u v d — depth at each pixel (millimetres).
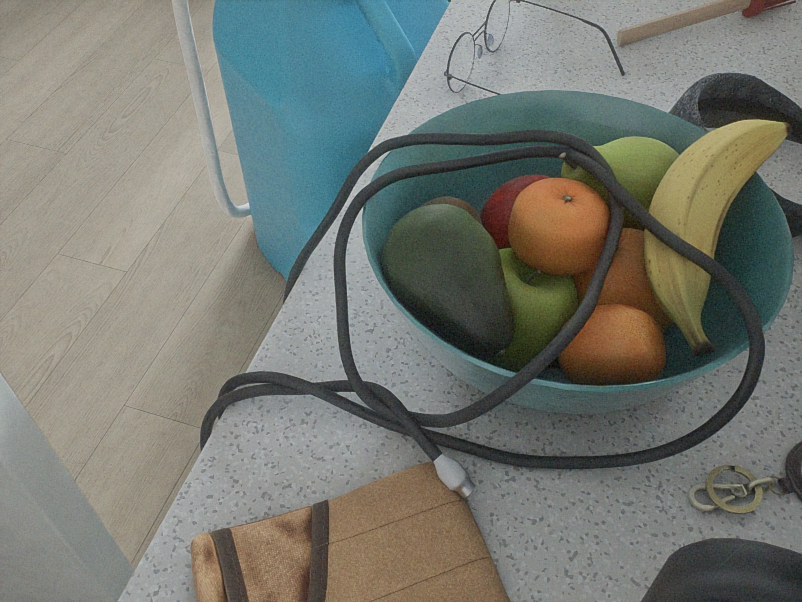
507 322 432
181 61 2337
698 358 480
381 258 460
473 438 492
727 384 516
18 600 774
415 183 542
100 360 1658
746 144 479
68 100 2222
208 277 1800
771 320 427
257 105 1391
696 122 579
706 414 502
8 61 2341
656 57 747
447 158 557
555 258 463
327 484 474
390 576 423
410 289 438
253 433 497
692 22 766
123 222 1915
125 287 1784
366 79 1355
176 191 1983
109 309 1744
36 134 2129
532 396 429
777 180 638
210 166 1613
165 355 1664
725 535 452
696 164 472
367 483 474
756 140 482
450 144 509
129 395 1602
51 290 1781
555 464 473
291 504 466
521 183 522
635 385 401
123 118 2170
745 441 489
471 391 514
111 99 2224
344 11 1374
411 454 486
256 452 488
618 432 494
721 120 667
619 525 456
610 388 400
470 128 557
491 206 524
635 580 436
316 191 1409
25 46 2390
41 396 1603
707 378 519
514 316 464
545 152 502
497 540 451
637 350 435
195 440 1535
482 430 496
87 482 1482
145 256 1844
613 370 438
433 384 518
